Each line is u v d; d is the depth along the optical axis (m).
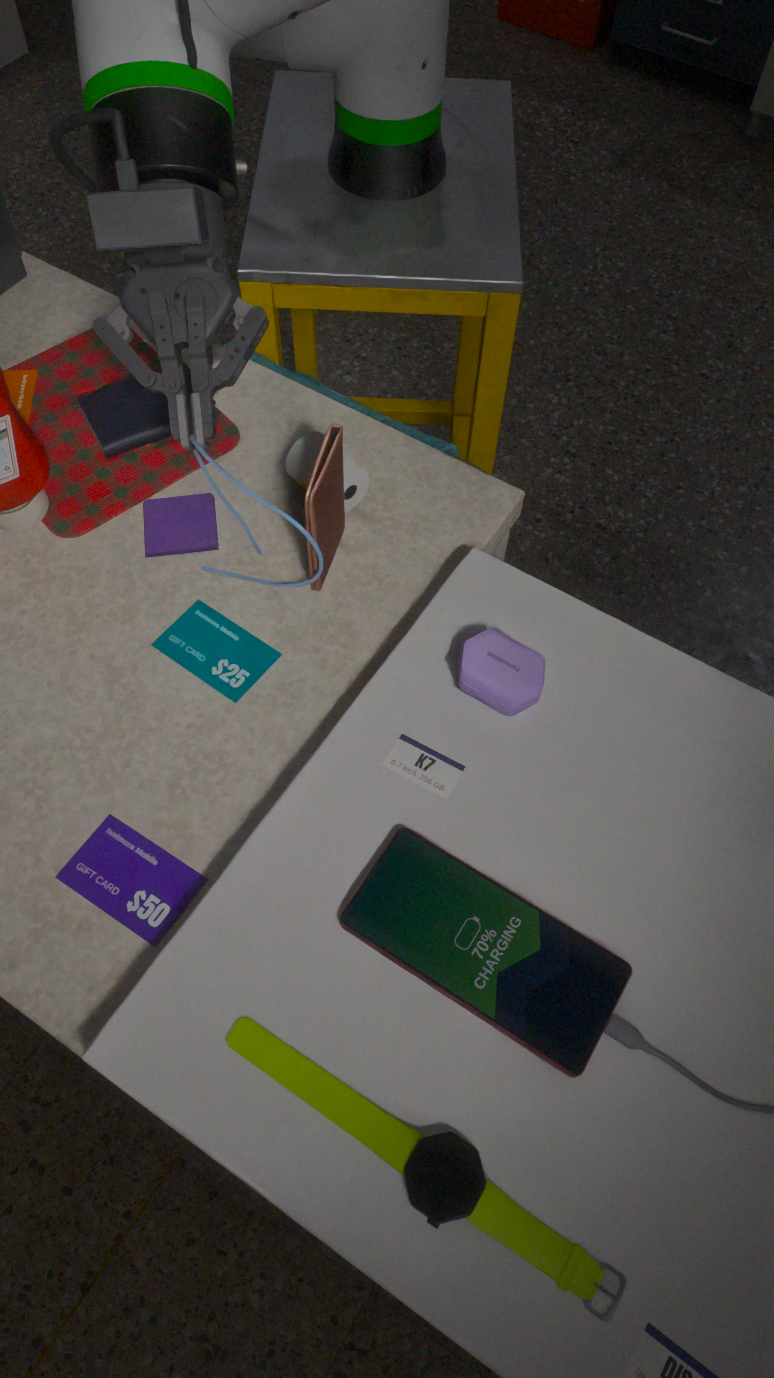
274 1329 1.256
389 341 2.273
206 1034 0.546
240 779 0.662
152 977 0.561
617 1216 0.504
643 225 2.542
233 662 0.710
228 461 0.817
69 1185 1.336
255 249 1.145
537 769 0.639
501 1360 0.470
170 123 0.627
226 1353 1.241
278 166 1.236
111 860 0.628
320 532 0.698
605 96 2.874
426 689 0.669
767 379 2.242
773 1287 0.489
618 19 2.845
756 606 1.895
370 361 2.235
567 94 2.874
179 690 0.698
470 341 1.711
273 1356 1.241
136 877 0.623
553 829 0.617
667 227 2.541
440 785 0.631
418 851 0.596
